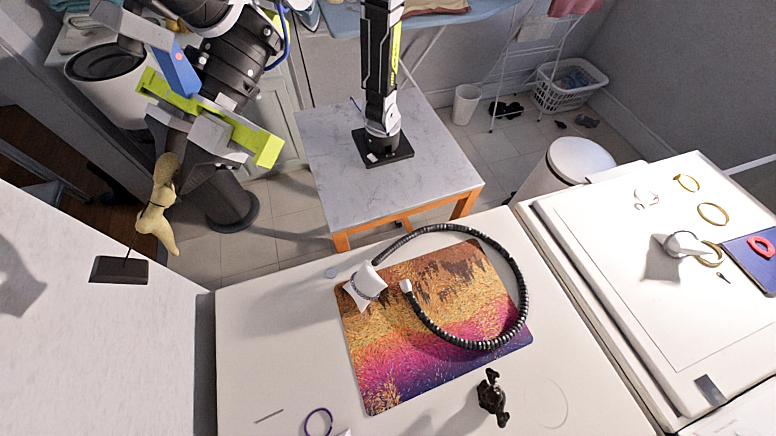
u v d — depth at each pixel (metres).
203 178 0.300
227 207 1.525
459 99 2.060
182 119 0.292
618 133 2.294
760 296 0.632
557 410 0.511
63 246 0.343
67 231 0.353
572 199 0.752
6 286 0.276
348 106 0.877
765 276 0.647
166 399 0.440
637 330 0.581
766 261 0.667
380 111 0.642
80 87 0.882
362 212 0.675
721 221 0.736
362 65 0.571
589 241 0.685
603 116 2.377
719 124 1.732
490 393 0.459
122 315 0.401
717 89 1.701
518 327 0.565
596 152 1.310
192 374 0.519
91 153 1.318
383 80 0.573
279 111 1.453
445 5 1.379
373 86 0.602
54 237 0.335
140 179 1.520
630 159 2.143
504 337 0.555
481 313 0.593
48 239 0.327
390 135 0.708
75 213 1.679
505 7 1.481
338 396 0.506
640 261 0.663
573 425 0.500
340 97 1.980
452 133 2.200
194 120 0.293
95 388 0.335
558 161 1.273
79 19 1.091
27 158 1.406
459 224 0.708
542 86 2.349
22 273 0.292
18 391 0.263
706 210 0.753
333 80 1.857
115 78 0.875
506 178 1.984
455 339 0.548
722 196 0.782
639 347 0.567
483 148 2.130
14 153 1.349
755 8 1.488
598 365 0.553
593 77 2.321
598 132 2.289
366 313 0.582
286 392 0.506
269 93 1.357
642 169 0.823
